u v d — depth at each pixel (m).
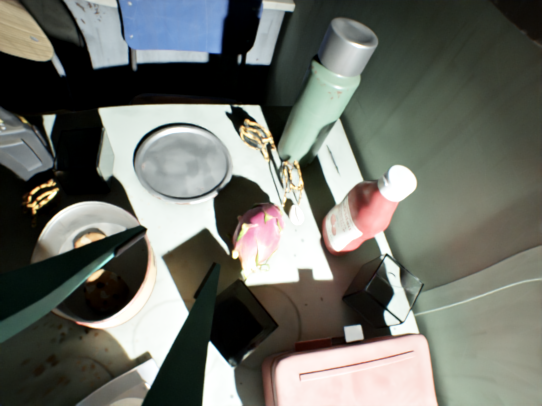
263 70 1.123
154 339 0.389
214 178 0.519
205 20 0.755
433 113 0.443
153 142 0.521
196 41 0.802
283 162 0.526
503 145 0.330
